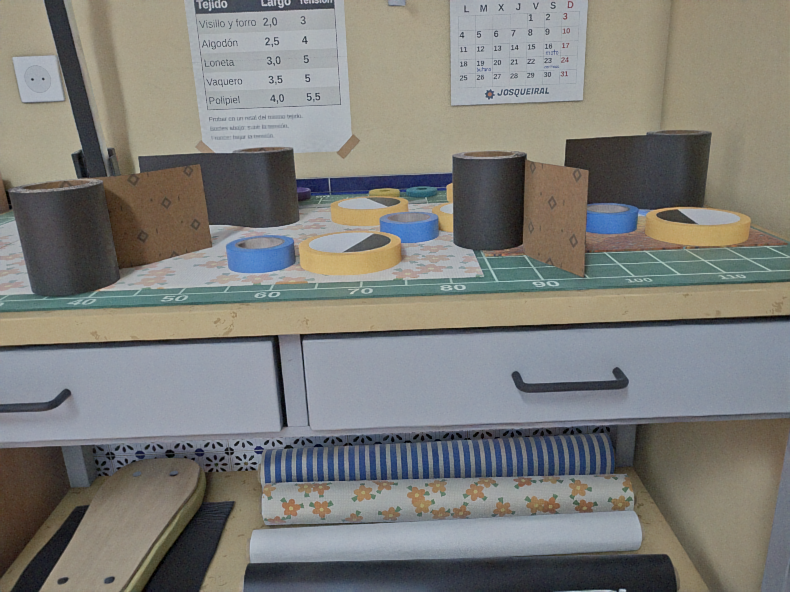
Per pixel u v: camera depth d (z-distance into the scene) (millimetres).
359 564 1078
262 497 1273
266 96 1273
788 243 812
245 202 1006
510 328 699
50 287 712
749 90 971
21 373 697
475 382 706
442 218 937
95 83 1263
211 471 1536
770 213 929
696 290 666
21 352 690
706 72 1100
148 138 1298
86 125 1166
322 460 1354
